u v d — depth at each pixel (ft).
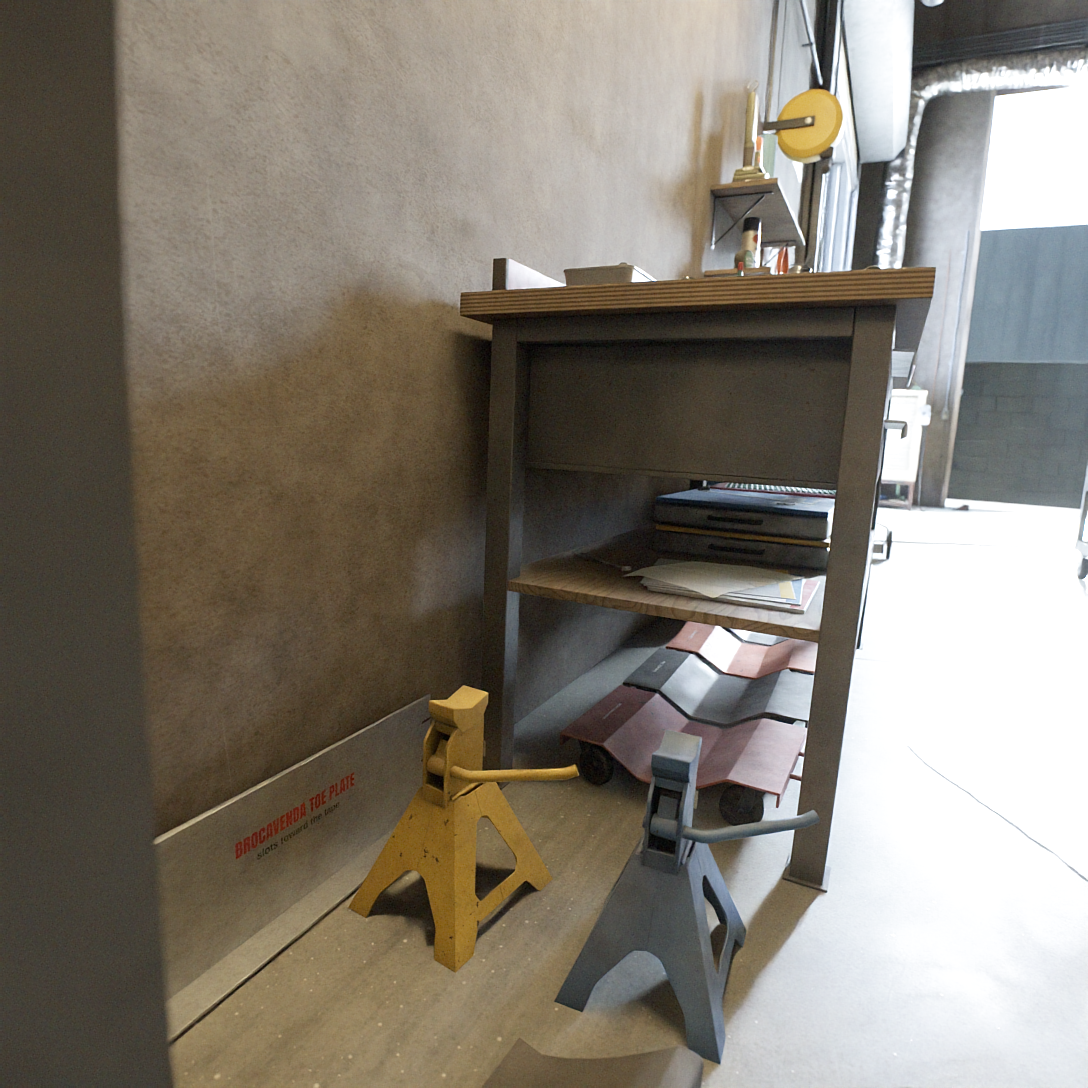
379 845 3.491
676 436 3.567
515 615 4.104
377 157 3.100
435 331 3.644
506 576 3.963
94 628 0.709
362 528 3.313
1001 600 10.015
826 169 10.040
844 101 17.153
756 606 3.608
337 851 3.256
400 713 3.593
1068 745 5.079
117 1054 0.785
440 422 3.781
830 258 23.413
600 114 5.138
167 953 2.452
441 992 2.622
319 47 2.727
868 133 20.628
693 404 3.504
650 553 5.093
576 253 5.046
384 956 2.790
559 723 5.143
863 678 6.407
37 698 0.680
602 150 5.243
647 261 6.407
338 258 2.966
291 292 2.761
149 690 2.404
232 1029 2.403
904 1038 2.480
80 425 0.673
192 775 2.603
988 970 2.823
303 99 2.691
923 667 6.796
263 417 2.713
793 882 3.373
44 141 0.616
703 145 7.599
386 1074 2.266
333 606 3.195
